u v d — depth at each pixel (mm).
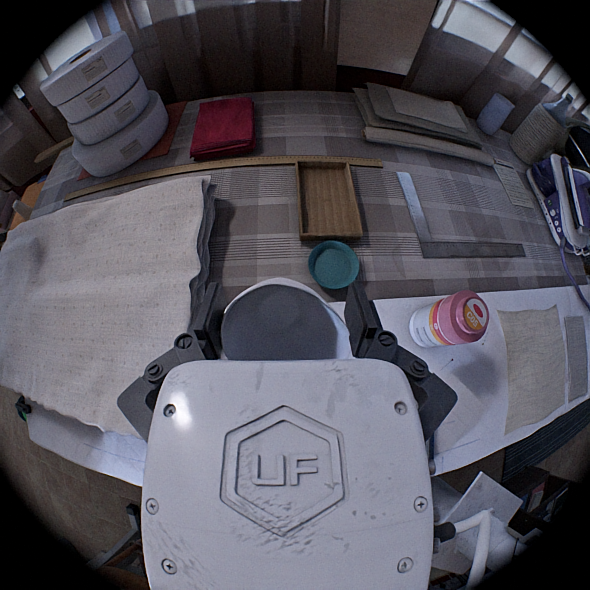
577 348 407
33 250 416
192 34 443
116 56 308
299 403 76
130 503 951
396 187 544
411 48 507
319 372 85
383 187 541
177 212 434
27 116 424
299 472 58
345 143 581
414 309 439
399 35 467
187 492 51
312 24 446
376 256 489
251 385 81
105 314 374
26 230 422
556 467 961
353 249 493
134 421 84
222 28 428
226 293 463
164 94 648
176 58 500
